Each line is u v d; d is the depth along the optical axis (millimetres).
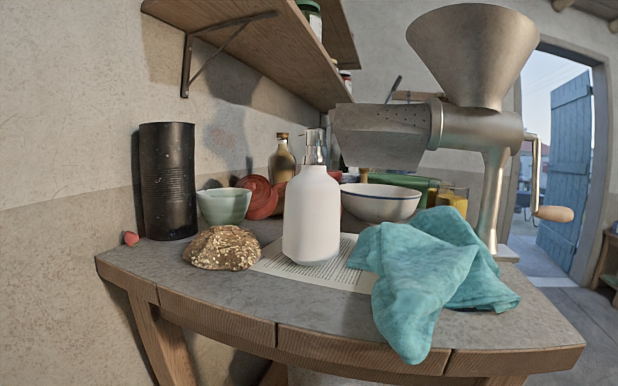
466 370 169
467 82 293
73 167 267
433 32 282
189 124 375
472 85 291
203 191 447
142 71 355
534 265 1954
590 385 537
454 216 363
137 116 368
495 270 284
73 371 241
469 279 240
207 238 335
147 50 352
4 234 168
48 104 210
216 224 418
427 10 1455
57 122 230
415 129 343
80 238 286
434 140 338
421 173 1737
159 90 403
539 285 1569
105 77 289
